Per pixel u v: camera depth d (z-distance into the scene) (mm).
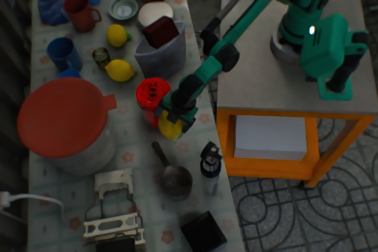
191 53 1113
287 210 1688
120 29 1091
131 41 1144
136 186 938
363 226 1642
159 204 915
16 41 1150
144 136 999
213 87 1995
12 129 974
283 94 1044
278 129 1516
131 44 1138
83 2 1143
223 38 751
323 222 1658
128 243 726
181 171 925
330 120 1877
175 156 969
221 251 860
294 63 1079
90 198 930
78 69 1089
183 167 900
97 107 848
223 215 896
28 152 1049
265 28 1151
